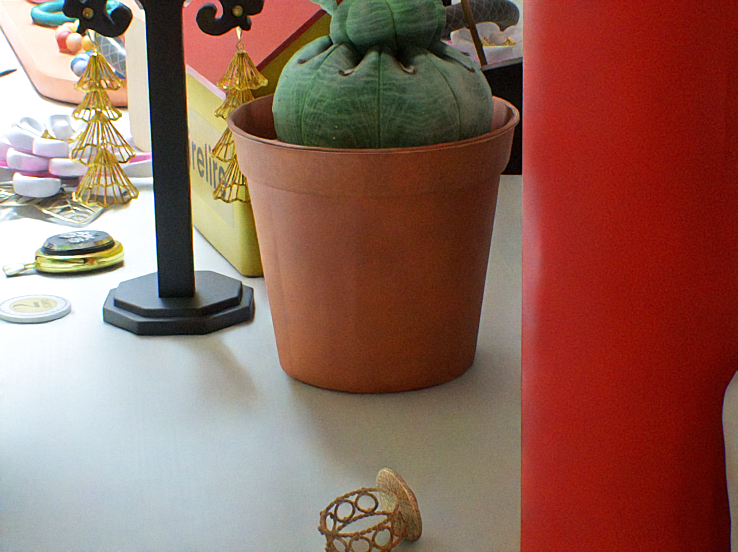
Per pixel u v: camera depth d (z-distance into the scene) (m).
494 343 0.708
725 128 0.468
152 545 0.563
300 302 0.661
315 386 0.672
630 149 0.467
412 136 0.638
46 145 0.873
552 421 0.496
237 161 0.720
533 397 0.502
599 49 0.463
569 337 0.486
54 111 1.036
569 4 0.464
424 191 0.637
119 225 0.848
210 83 0.770
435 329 0.661
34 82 1.074
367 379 0.663
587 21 0.463
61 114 0.911
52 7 1.248
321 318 0.659
